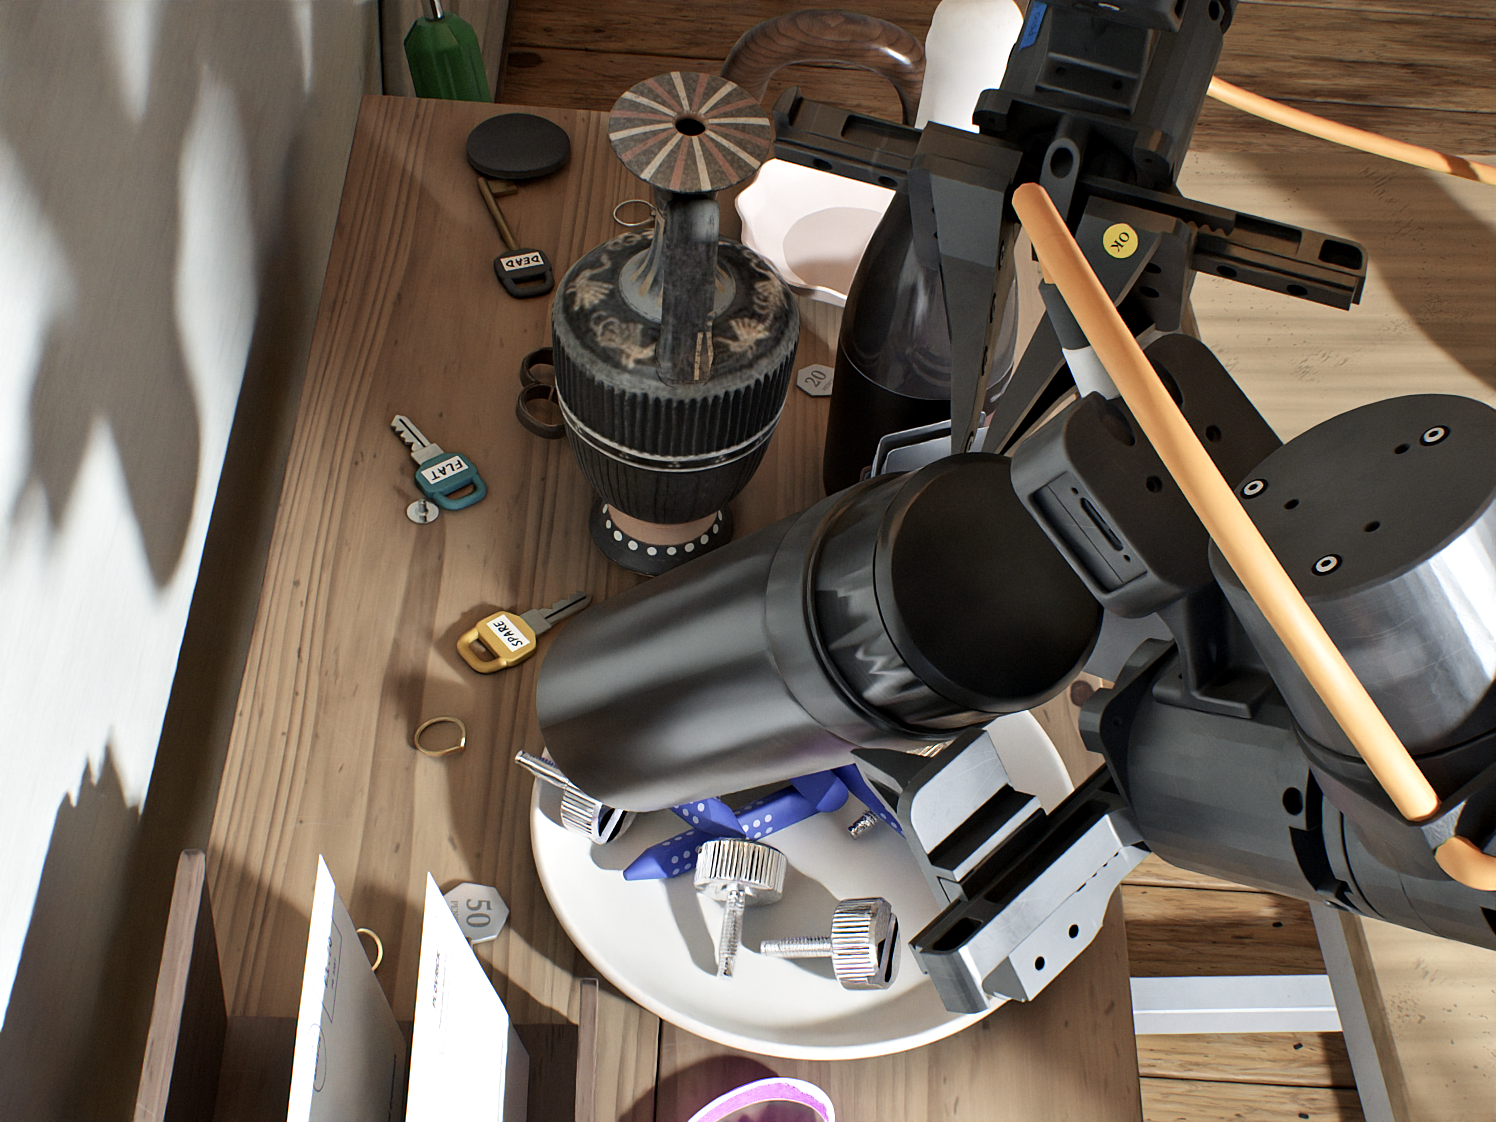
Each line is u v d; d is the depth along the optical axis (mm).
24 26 731
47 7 756
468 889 936
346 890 935
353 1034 816
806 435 1112
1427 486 483
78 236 812
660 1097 886
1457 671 478
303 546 1048
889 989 912
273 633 1016
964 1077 899
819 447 1108
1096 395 542
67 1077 875
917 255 755
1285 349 1124
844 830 958
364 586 1036
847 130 744
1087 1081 901
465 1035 811
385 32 1556
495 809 964
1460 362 1126
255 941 918
